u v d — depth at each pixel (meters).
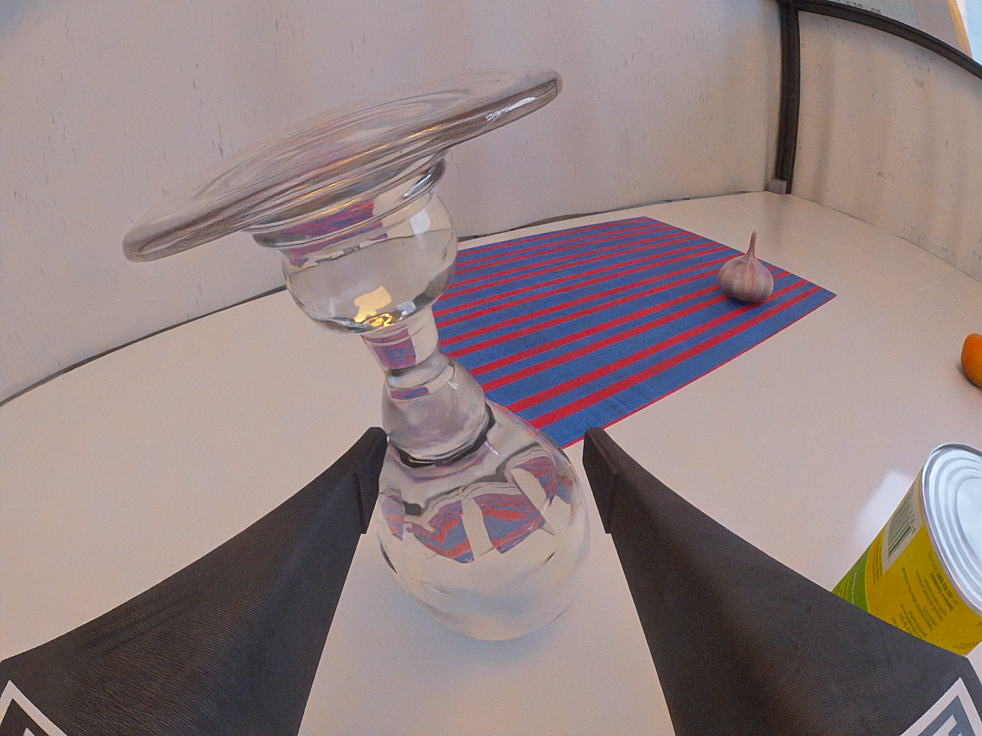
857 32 0.577
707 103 0.718
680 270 0.470
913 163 0.632
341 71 0.393
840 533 0.179
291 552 0.057
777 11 0.713
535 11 0.474
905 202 0.695
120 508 0.209
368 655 0.154
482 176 0.548
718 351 0.328
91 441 0.258
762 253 0.537
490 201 0.571
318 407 0.292
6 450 0.238
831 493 0.202
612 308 0.393
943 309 0.410
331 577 0.069
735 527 0.196
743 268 0.381
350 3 0.358
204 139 0.355
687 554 0.056
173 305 0.408
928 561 0.066
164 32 0.270
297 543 0.060
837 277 0.476
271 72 0.358
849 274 0.489
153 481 0.230
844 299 0.419
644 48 0.592
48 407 0.294
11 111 0.186
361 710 0.134
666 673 0.053
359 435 0.268
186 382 0.323
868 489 0.199
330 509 0.073
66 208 0.290
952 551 0.061
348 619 0.168
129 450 0.253
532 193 0.614
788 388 0.287
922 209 0.658
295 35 0.347
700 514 0.066
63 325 0.337
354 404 0.294
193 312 0.424
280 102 0.380
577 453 0.249
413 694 0.141
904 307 0.407
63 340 0.343
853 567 0.115
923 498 0.078
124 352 0.373
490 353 0.337
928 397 0.259
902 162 0.655
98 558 0.175
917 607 0.065
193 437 0.266
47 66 0.194
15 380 0.311
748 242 0.576
